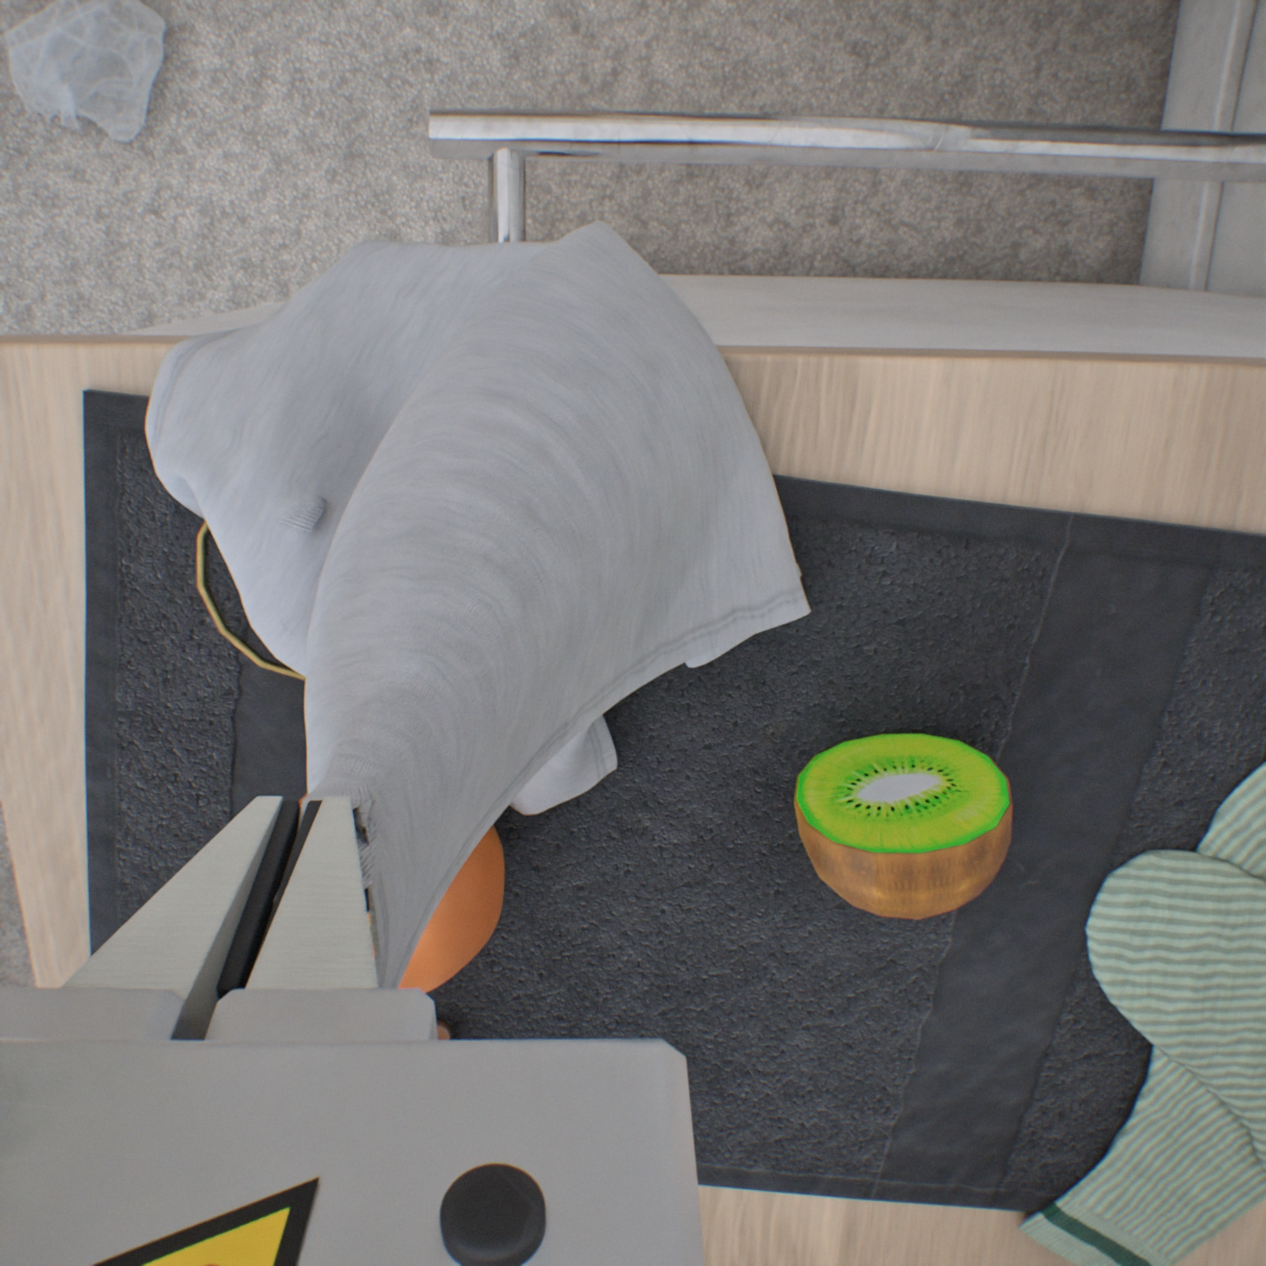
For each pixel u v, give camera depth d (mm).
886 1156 375
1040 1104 369
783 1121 370
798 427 298
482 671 164
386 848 139
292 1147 68
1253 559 308
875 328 389
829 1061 362
